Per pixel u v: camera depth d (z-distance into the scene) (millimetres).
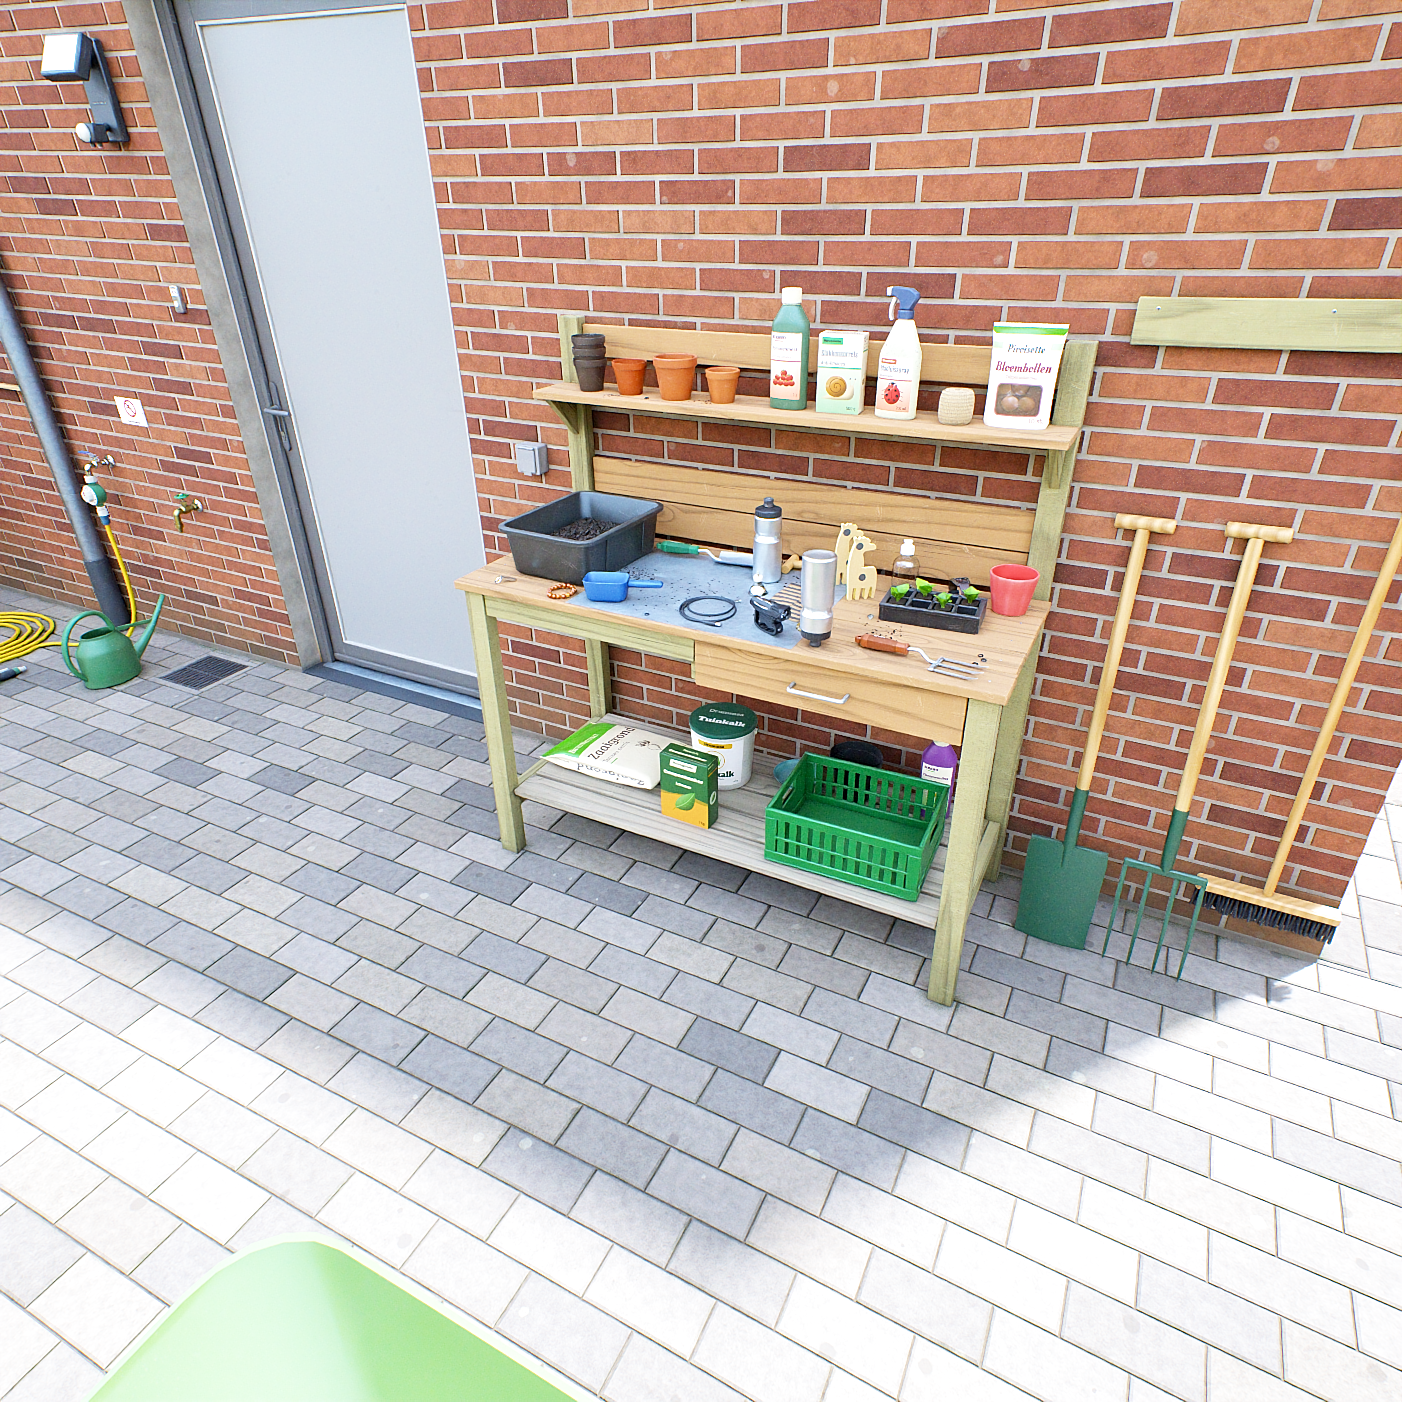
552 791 2674
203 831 2906
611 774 2669
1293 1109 2011
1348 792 2170
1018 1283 1695
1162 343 1931
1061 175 1905
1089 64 1812
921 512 2299
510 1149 1930
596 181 2363
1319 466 1923
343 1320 1148
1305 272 1801
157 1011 2273
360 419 3293
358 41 2664
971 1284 1693
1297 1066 2106
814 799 2588
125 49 2876
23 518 4335
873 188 2073
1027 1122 1977
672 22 2121
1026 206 1959
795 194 2153
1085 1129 1970
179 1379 1081
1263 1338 1625
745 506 2519
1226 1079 2074
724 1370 1576
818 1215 1806
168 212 3086
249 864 2760
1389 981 2330
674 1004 2266
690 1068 2099
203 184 3105
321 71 2760
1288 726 2167
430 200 2776
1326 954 2407
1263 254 1813
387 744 3351
